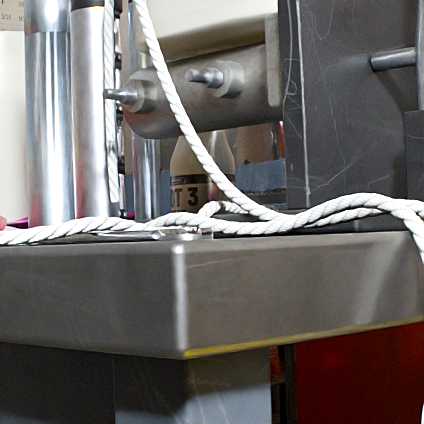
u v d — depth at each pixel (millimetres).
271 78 517
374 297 356
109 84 680
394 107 548
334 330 341
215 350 303
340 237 346
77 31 716
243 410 337
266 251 319
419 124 503
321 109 504
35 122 749
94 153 710
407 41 560
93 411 373
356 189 521
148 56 693
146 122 645
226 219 506
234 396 335
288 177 503
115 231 425
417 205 404
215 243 305
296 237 332
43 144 747
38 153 748
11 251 358
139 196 691
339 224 454
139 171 691
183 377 322
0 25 3852
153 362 332
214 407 328
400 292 367
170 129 640
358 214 428
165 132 646
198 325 298
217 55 602
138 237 413
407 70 558
